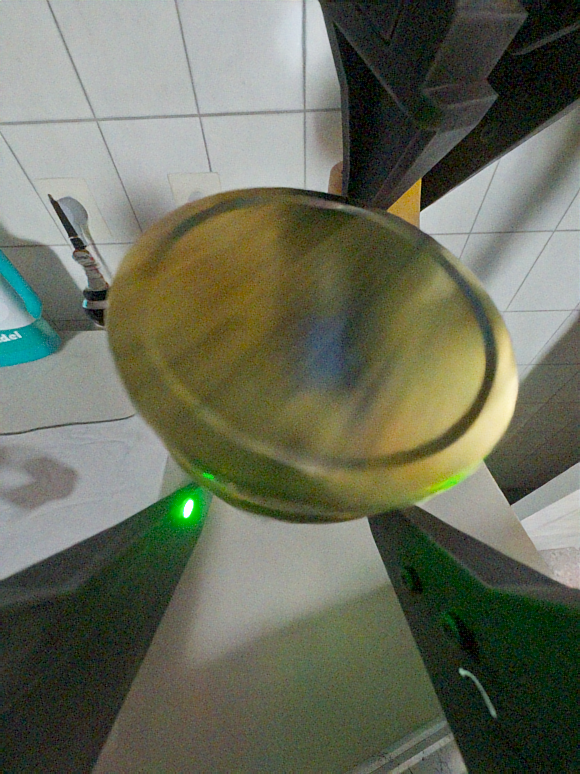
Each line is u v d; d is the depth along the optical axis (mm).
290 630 175
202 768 136
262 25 284
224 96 322
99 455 287
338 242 50
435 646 58
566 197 392
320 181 382
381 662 163
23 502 249
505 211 406
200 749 140
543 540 829
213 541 218
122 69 308
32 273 484
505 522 223
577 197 392
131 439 303
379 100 88
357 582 194
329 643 170
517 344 589
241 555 210
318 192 56
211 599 189
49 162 369
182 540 75
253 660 165
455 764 118
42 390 378
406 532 68
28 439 307
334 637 172
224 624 178
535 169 369
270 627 177
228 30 287
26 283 392
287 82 314
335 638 172
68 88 319
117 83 315
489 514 229
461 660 50
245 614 182
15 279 380
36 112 334
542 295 505
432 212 408
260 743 141
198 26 285
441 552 56
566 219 413
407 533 68
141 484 259
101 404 351
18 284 384
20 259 466
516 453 936
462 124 69
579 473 492
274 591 191
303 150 357
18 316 396
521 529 219
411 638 171
